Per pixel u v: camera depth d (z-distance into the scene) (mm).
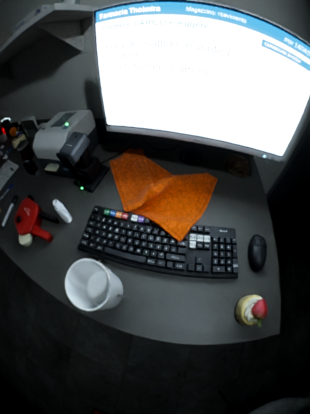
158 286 307
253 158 645
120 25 214
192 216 433
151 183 478
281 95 247
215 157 628
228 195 496
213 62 247
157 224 400
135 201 442
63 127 429
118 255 328
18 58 423
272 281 295
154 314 261
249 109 295
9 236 311
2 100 630
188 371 526
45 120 717
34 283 813
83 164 444
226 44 214
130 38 235
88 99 619
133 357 599
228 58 233
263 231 403
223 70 253
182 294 295
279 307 240
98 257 340
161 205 456
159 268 323
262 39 183
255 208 462
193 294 295
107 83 314
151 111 352
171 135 391
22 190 447
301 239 1203
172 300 285
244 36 192
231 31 193
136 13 194
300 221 1300
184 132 376
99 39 236
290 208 1230
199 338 220
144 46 246
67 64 493
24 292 714
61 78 543
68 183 494
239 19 170
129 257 327
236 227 416
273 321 217
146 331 231
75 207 432
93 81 553
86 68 510
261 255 321
